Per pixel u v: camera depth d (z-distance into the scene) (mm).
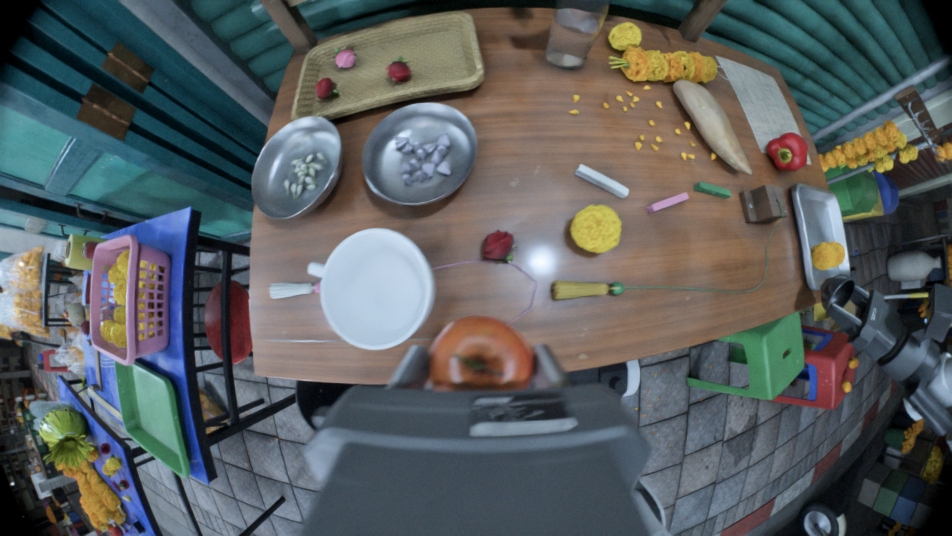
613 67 320
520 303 301
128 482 264
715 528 836
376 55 350
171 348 314
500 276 305
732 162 292
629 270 301
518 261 306
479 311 301
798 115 330
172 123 354
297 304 307
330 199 323
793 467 838
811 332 748
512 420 70
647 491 396
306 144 321
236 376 1038
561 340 294
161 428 291
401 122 304
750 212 293
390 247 280
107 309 270
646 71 306
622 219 309
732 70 342
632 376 811
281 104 350
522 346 136
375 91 340
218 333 647
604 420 67
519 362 128
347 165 328
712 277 296
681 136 322
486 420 71
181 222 343
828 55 281
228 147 535
